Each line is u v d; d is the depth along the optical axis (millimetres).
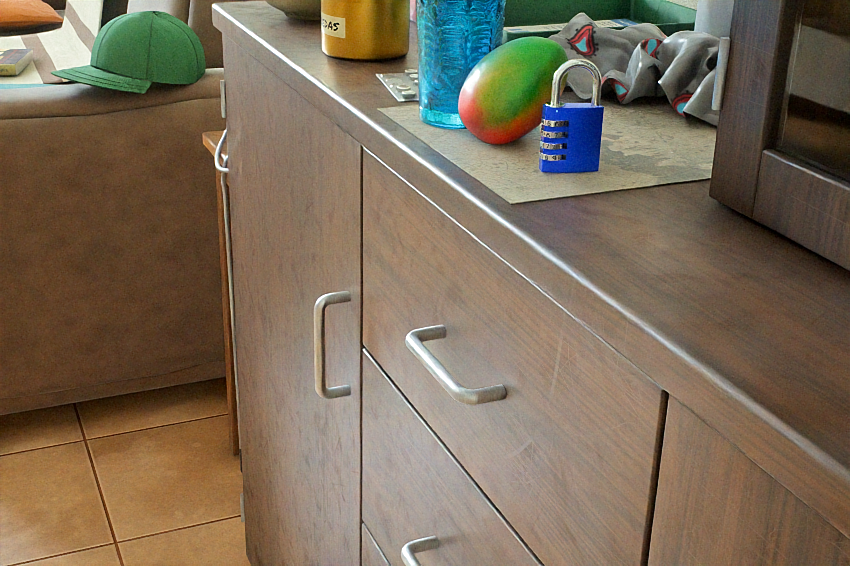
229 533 1811
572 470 685
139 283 1987
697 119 923
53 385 2005
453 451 855
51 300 1935
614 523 647
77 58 2679
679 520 585
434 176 795
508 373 748
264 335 1351
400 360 934
